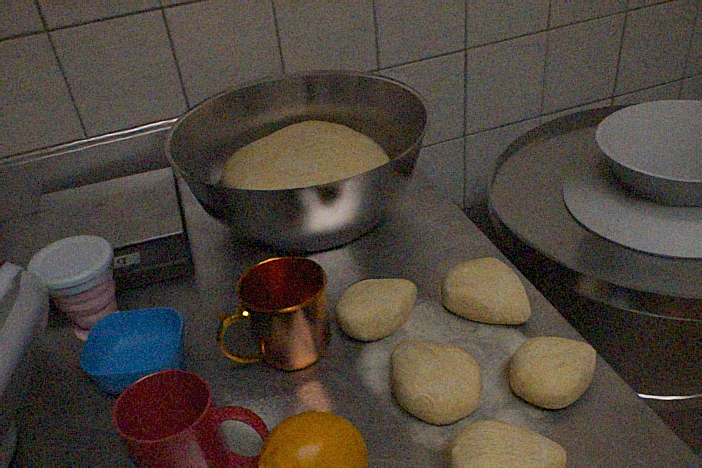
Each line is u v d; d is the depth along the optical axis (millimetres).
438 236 873
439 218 904
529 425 633
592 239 903
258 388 704
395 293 727
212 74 1004
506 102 1198
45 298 567
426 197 946
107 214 927
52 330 808
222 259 883
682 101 978
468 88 1157
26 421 702
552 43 1158
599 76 1230
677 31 1227
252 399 693
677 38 1236
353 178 747
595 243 896
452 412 622
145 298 837
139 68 966
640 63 1243
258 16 977
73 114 974
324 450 545
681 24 1221
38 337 580
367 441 638
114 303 782
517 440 570
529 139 1105
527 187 1014
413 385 628
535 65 1173
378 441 637
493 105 1193
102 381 681
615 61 1222
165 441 535
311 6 992
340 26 1023
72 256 746
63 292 720
